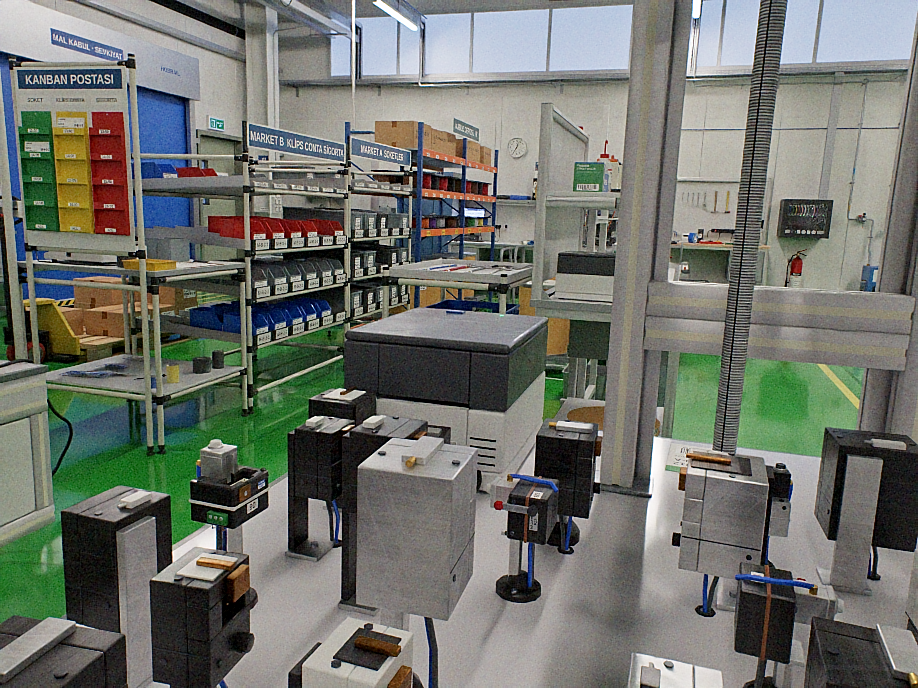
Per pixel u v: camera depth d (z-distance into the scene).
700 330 0.834
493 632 0.585
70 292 8.149
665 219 0.864
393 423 0.610
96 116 3.309
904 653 0.367
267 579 0.655
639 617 0.615
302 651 0.552
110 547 0.480
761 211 0.783
